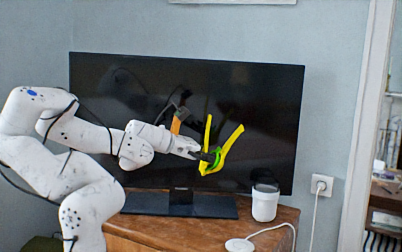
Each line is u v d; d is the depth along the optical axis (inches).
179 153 50.56
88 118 61.09
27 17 75.39
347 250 64.73
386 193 119.33
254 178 63.18
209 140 61.91
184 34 73.34
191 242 53.39
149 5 75.88
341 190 64.36
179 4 72.89
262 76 60.01
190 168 62.78
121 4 78.83
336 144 63.64
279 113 61.15
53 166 36.07
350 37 60.32
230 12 68.57
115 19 80.05
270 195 59.20
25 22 75.16
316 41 62.70
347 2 59.79
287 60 65.26
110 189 37.79
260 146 62.16
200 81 60.10
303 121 65.54
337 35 61.13
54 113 41.83
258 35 66.89
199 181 63.22
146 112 60.97
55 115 41.67
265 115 61.19
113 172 62.82
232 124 61.44
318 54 62.85
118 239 58.39
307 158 66.16
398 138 179.42
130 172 62.84
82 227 34.46
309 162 66.10
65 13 83.31
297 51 64.30
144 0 76.23
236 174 63.03
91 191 35.97
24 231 81.82
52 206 87.64
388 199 115.86
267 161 62.65
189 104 60.77
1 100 73.01
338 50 61.39
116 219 58.85
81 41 85.04
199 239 54.33
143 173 62.89
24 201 80.77
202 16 71.12
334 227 65.79
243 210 64.71
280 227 59.38
